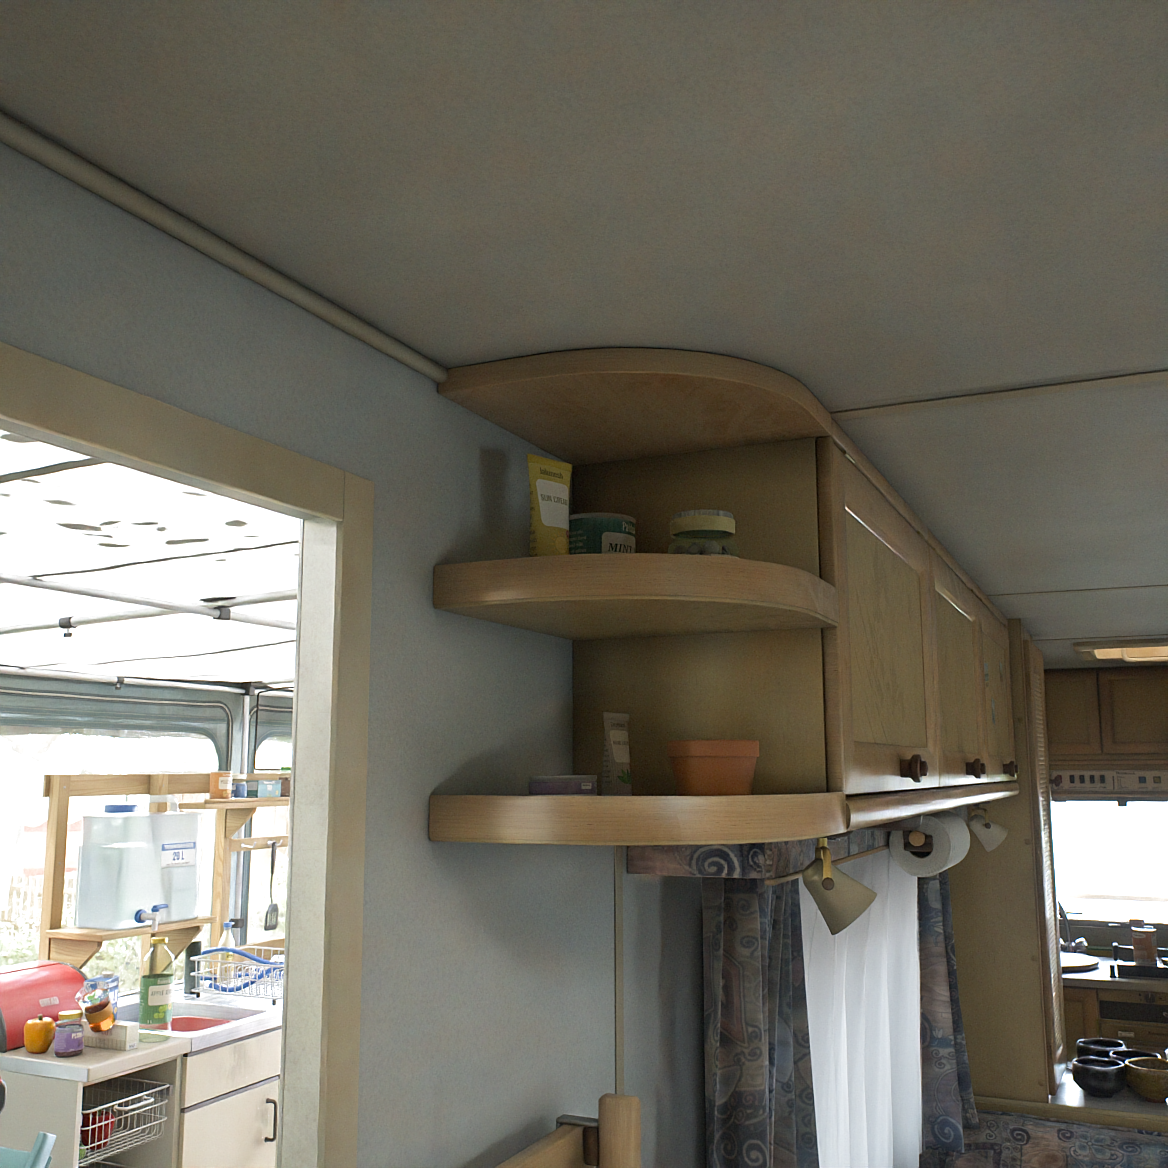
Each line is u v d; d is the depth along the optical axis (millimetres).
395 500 1025
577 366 1046
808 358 1076
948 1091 2571
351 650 947
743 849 1372
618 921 1393
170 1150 3242
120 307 753
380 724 983
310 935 915
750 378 1076
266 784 4375
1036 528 1836
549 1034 1221
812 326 998
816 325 996
